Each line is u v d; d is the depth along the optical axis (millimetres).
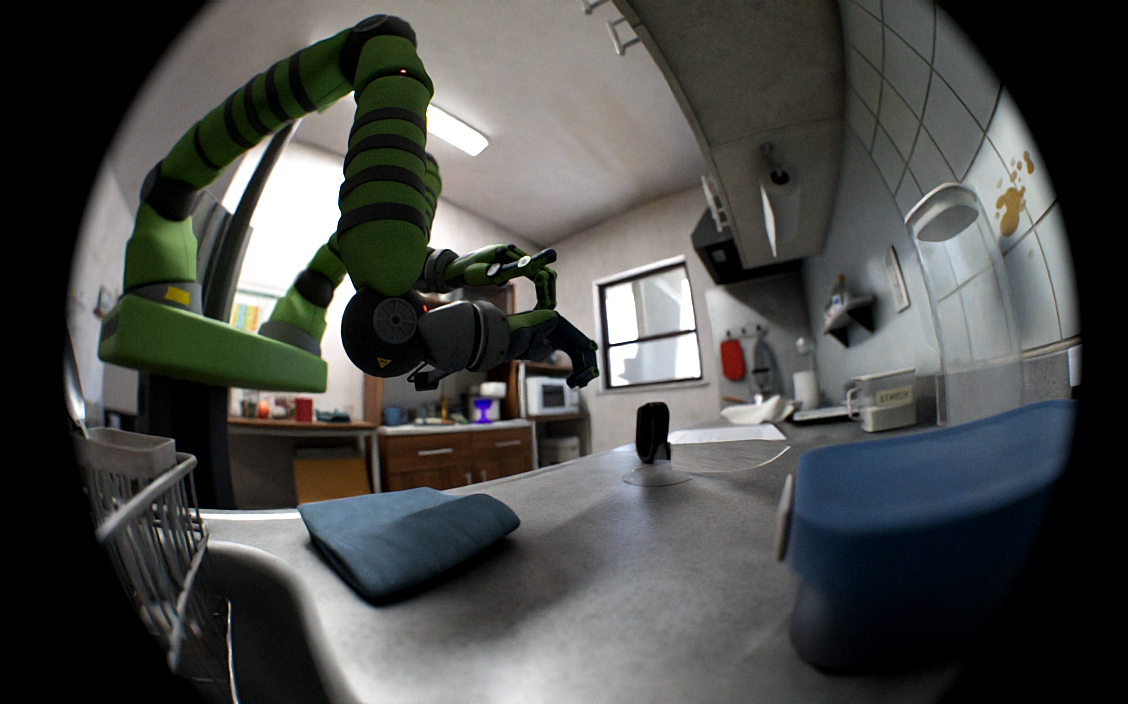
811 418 578
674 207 2069
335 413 958
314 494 820
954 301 176
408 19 611
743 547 140
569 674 65
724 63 296
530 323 298
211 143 116
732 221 776
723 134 458
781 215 539
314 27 419
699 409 1839
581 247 2581
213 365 214
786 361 1528
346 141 1198
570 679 62
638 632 86
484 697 51
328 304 593
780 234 620
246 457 806
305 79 151
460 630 86
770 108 364
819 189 557
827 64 219
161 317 122
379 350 181
